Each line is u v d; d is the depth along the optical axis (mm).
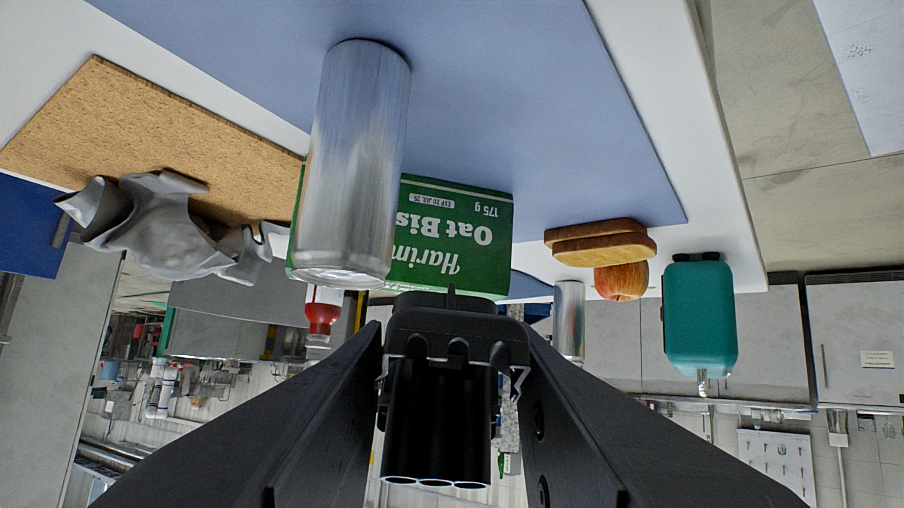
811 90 1433
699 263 643
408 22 276
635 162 416
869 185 1978
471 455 116
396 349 94
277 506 60
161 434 8542
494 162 436
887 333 2851
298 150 454
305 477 70
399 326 97
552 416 88
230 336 3128
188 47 312
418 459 115
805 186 2031
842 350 2952
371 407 113
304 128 403
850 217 2303
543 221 572
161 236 561
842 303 3009
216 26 291
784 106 1517
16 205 889
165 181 503
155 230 559
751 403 3085
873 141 431
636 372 3574
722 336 606
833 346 2982
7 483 2411
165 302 7175
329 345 844
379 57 286
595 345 3802
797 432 3460
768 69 1360
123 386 9889
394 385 125
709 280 629
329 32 289
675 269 653
